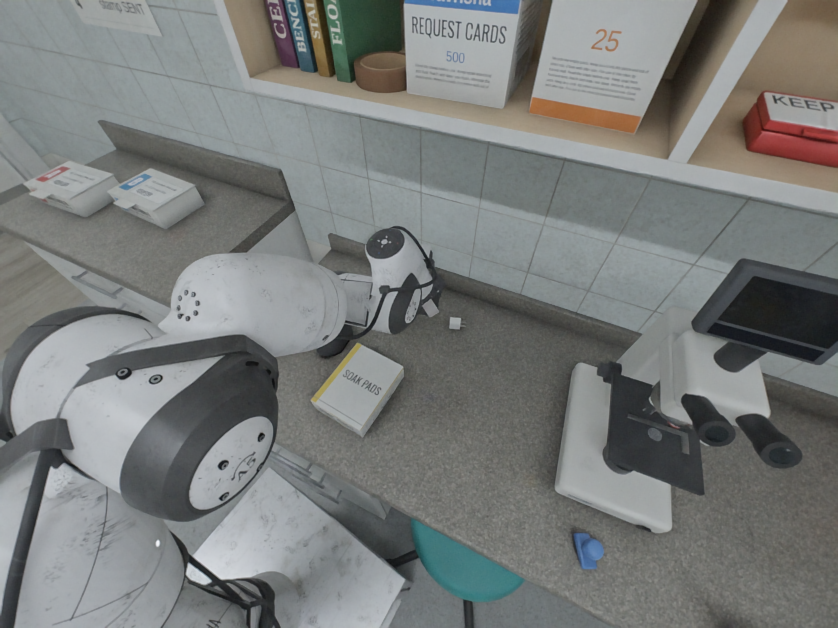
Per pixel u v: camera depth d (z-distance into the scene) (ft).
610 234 2.397
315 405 2.599
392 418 2.646
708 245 2.175
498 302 3.290
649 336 2.083
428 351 3.016
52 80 3.901
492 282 3.218
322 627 2.110
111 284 3.466
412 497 2.310
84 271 3.494
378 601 2.184
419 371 2.895
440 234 3.067
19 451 0.708
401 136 2.543
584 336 3.109
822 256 1.959
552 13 1.191
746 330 1.338
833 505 2.274
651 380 2.092
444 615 3.814
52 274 7.090
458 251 3.126
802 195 1.122
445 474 2.398
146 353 0.805
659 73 1.173
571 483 2.187
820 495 2.311
